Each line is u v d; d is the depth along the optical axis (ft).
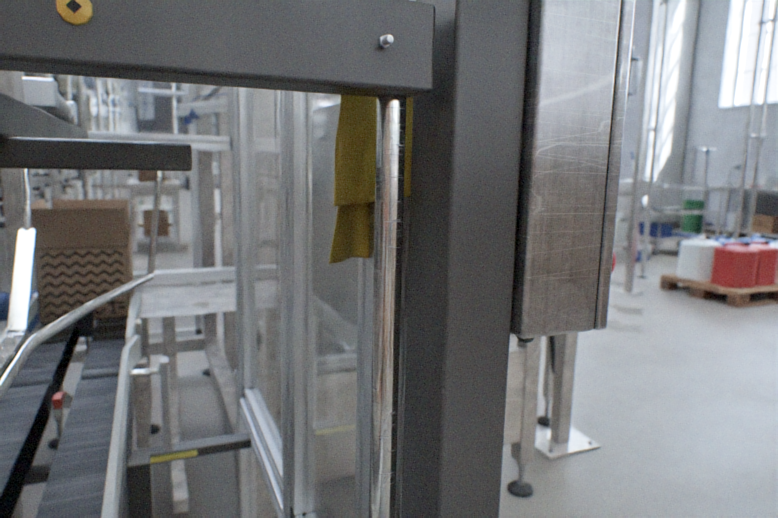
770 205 31.286
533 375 6.309
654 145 19.069
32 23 0.986
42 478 3.799
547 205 1.382
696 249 17.054
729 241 17.612
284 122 2.866
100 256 5.992
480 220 1.361
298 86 1.236
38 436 4.000
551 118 1.348
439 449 1.426
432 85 1.298
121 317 6.173
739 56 33.672
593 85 1.380
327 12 1.178
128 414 3.889
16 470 3.561
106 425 3.695
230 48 1.116
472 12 1.269
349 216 1.746
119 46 1.042
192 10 1.080
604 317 1.511
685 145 36.072
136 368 5.047
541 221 1.383
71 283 5.926
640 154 16.591
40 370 4.617
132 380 4.925
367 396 1.894
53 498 2.893
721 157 33.843
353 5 1.197
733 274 15.989
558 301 1.442
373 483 1.495
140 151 1.602
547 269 1.413
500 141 1.349
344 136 1.594
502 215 1.383
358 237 1.808
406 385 1.594
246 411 4.626
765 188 29.149
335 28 1.190
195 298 7.106
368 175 1.654
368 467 1.913
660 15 33.665
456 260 1.353
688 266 17.312
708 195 32.356
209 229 9.562
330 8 1.179
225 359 8.757
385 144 1.350
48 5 0.991
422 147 1.442
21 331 2.946
